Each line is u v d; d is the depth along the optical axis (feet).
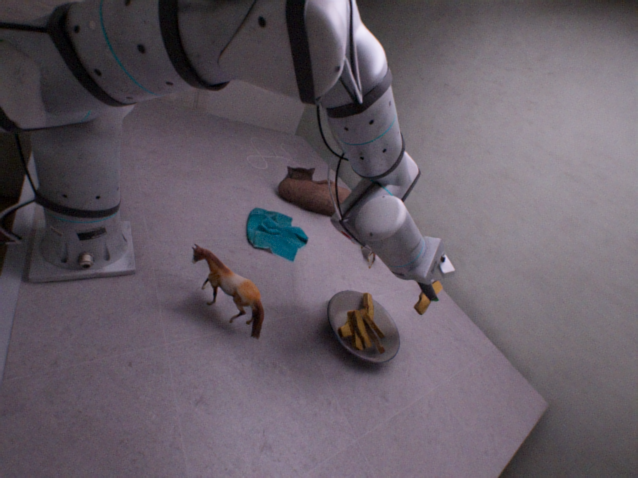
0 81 1.066
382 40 4.941
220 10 0.852
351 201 1.923
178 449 1.494
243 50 0.864
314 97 0.972
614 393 2.698
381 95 1.245
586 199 2.841
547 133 3.089
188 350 1.896
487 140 3.582
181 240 2.609
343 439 1.876
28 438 1.306
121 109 1.592
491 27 3.530
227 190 3.556
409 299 3.403
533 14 3.179
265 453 1.640
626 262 2.625
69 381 1.520
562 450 3.016
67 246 1.854
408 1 4.503
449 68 3.972
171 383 1.710
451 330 3.282
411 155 4.491
